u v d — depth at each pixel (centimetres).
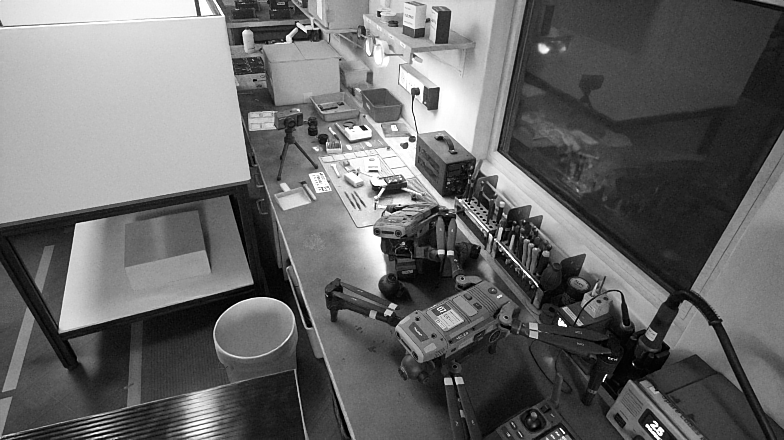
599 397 113.4
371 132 227.4
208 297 208.6
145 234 217.4
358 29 192.8
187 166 169.6
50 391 191.5
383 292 135.7
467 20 171.1
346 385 113.2
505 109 174.9
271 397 123.2
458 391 98.3
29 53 132.5
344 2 253.0
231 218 253.7
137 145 158.4
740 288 96.3
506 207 170.8
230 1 380.2
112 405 187.7
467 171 179.5
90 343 211.6
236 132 170.1
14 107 138.1
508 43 163.5
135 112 152.4
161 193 171.3
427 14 198.5
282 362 175.4
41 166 149.9
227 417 118.3
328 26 257.2
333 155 206.4
